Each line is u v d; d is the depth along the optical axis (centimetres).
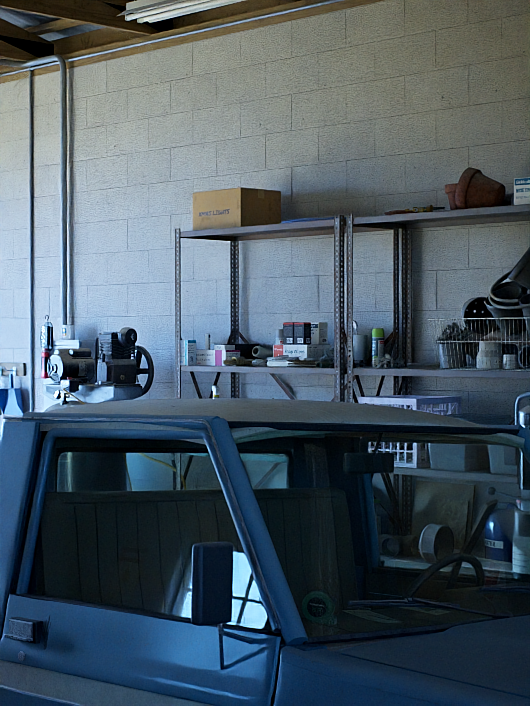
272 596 339.4
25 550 409.8
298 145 805.7
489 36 713.8
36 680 391.9
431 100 739.6
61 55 957.1
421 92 744.1
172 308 881.1
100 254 929.5
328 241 790.5
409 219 689.3
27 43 976.0
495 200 665.5
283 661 329.9
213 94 853.8
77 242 946.1
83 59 940.7
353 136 777.1
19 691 396.5
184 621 355.5
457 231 728.8
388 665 320.8
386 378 762.4
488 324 681.7
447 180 732.9
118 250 916.7
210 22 855.5
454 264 730.3
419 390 746.9
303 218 745.2
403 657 327.4
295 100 806.9
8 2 818.1
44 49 986.0
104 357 853.1
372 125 767.6
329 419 397.3
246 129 834.5
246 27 834.3
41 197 973.3
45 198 970.1
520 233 702.1
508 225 707.1
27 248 984.8
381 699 308.1
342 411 410.1
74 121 947.3
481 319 689.4
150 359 861.9
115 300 919.2
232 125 842.7
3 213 1004.3
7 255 1001.4
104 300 927.0
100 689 372.5
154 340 893.1
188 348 802.3
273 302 820.5
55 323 963.6
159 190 888.5
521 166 701.2
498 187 664.9
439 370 677.6
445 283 734.4
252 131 831.1
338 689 316.9
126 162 910.4
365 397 711.6
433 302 740.0
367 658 325.8
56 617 390.4
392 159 758.1
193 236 797.6
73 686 380.4
